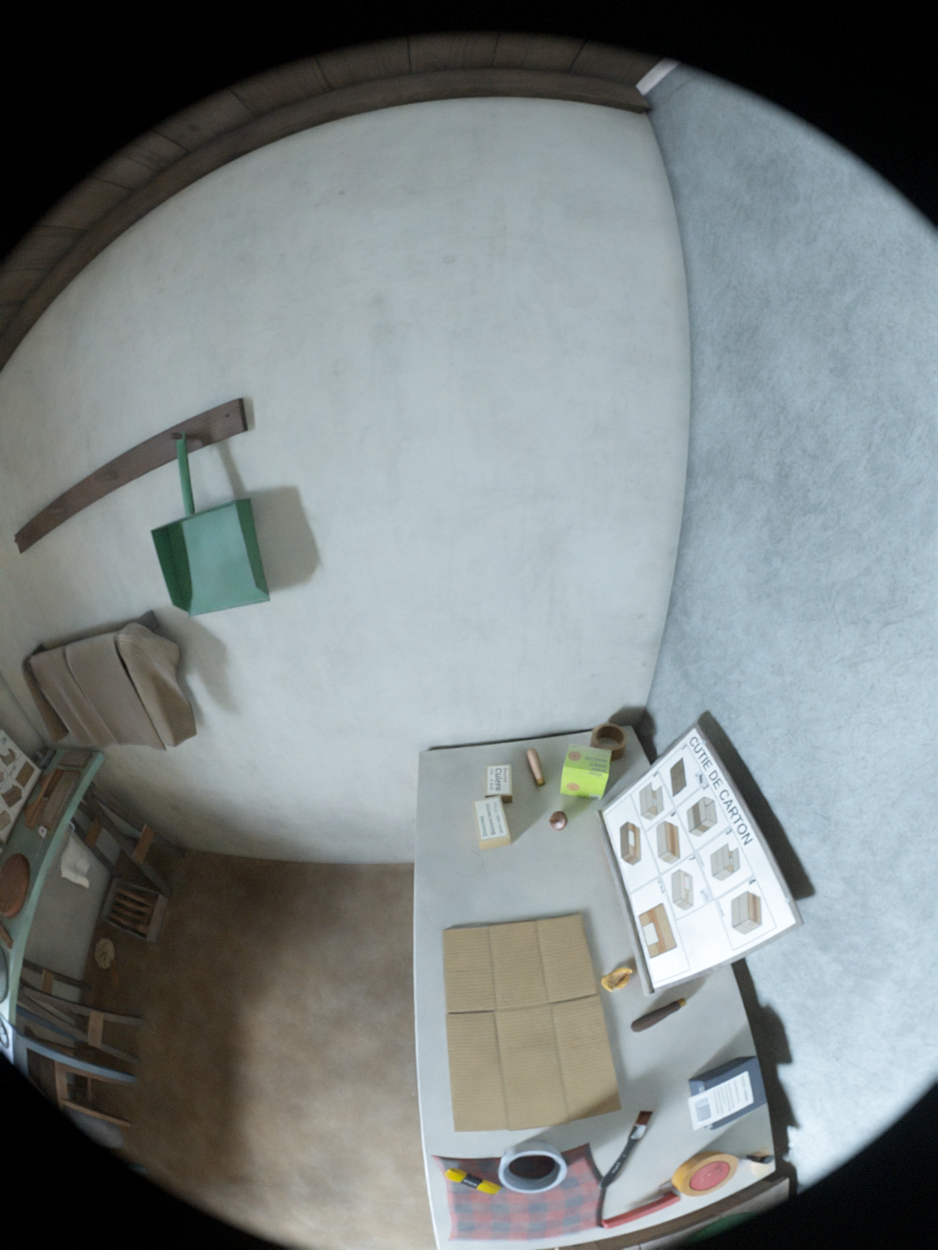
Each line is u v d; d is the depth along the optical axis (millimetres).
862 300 130
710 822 553
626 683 987
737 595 584
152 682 704
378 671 898
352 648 854
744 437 466
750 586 543
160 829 1363
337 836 1342
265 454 586
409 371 538
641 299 460
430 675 917
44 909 621
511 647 889
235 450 569
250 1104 486
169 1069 468
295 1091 603
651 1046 381
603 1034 419
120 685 710
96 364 350
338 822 1280
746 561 543
